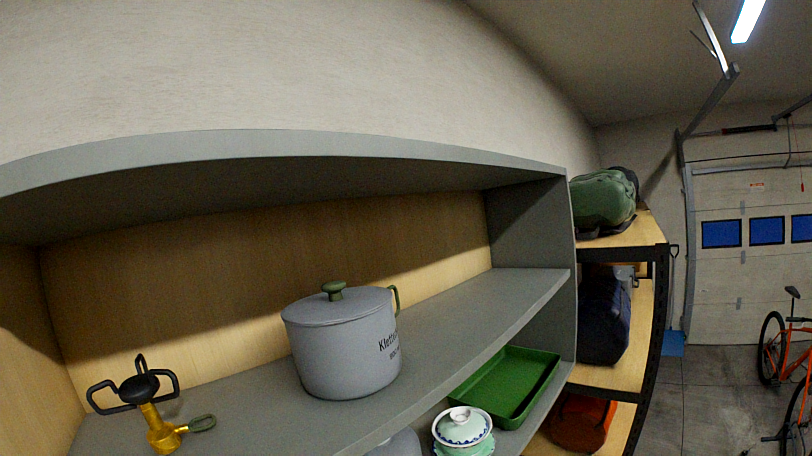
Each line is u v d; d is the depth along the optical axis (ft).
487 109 2.682
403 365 0.978
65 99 0.482
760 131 3.633
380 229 1.581
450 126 2.204
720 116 4.870
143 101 0.778
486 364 2.097
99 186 0.295
